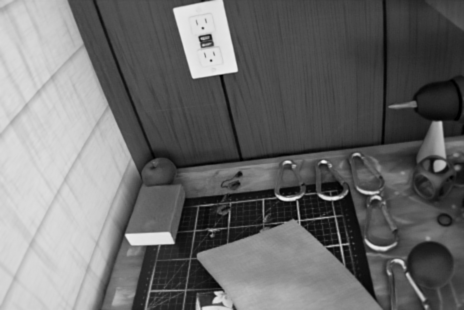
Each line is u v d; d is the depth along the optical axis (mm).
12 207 356
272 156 655
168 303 444
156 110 610
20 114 385
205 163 675
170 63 555
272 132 623
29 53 406
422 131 599
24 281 354
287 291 382
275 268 416
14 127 373
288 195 553
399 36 500
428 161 521
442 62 517
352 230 477
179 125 626
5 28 362
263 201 554
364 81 551
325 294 385
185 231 537
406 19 482
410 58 519
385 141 618
